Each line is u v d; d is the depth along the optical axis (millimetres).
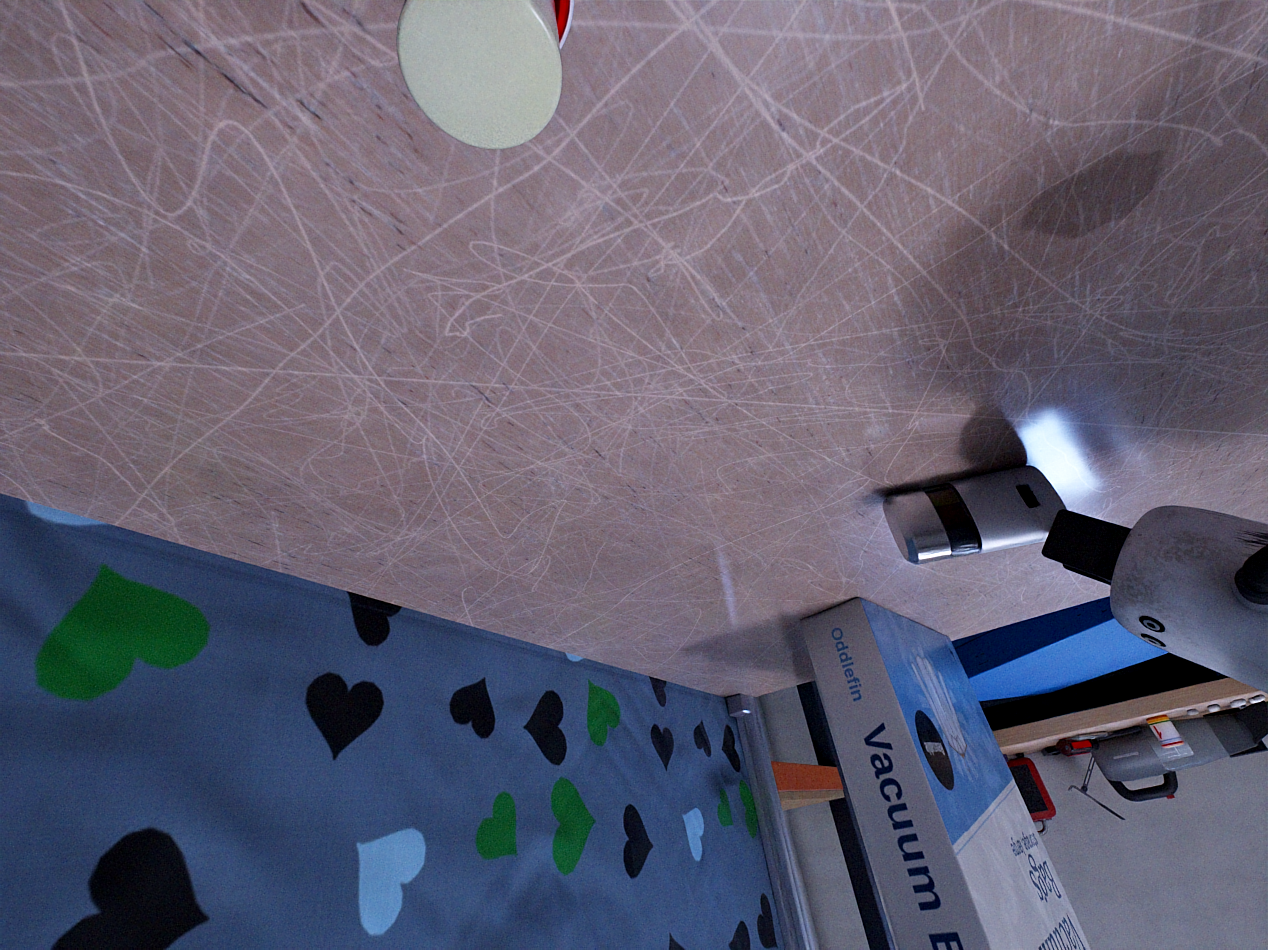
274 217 117
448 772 263
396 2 92
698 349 167
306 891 196
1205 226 160
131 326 132
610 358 165
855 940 1714
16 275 118
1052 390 215
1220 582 165
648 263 141
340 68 98
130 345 136
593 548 261
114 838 161
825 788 954
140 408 152
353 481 192
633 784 382
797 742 2044
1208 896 1416
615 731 388
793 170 127
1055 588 438
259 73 97
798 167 126
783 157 124
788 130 119
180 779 179
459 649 299
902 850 309
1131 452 268
